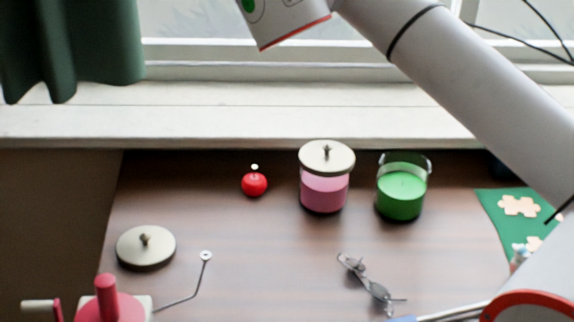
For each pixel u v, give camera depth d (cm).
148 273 99.6
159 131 114.6
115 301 83.6
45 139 112.0
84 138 112.4
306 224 110.0
